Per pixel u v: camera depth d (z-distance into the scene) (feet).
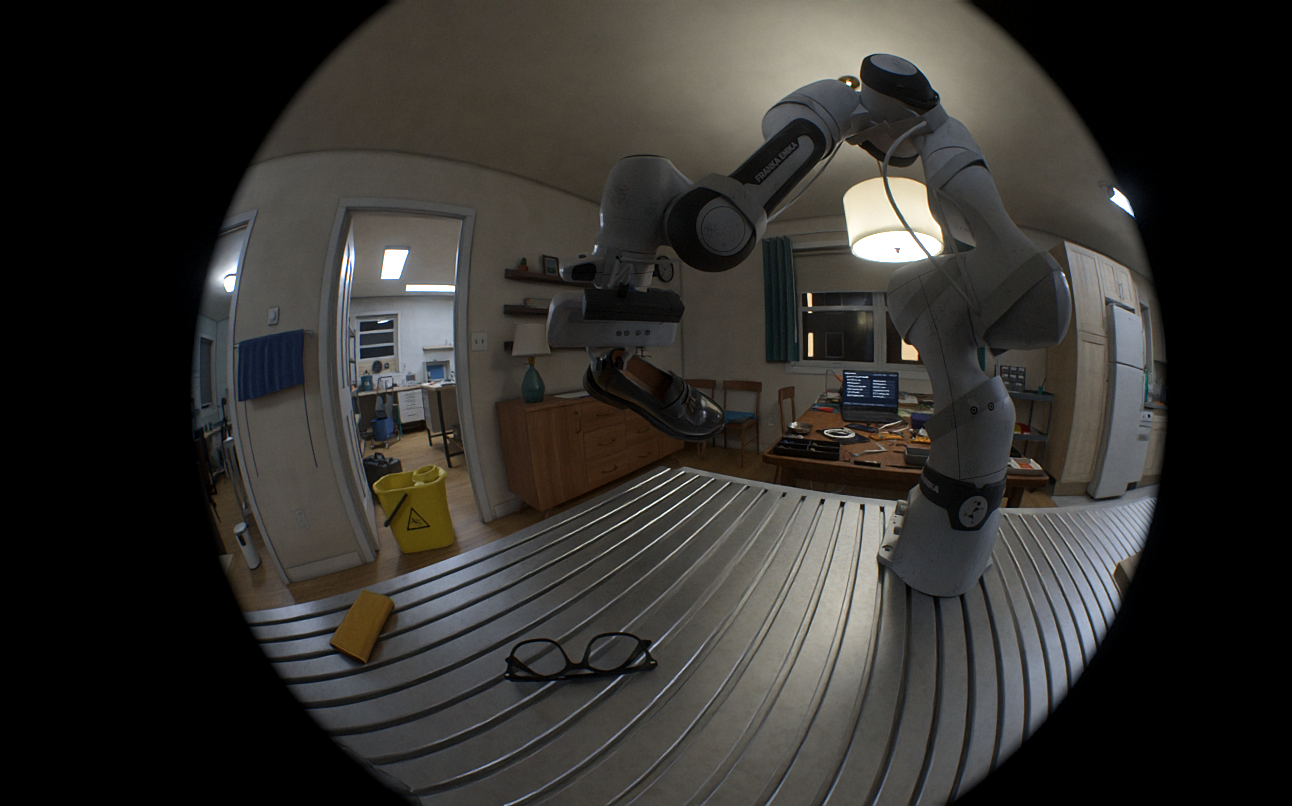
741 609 0.879
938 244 2.427
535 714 0.412
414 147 2.875
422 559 3.747
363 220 4.197
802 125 0.797
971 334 0.690
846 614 0.795
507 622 0.738
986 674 0.244
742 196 0.871
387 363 12.258
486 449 5.636
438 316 14.616
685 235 0.931
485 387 5.585
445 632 0.596
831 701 0.440
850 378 4.750
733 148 5.077
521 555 1.143
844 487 7.098
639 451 7.742
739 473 8.664
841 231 7.658
